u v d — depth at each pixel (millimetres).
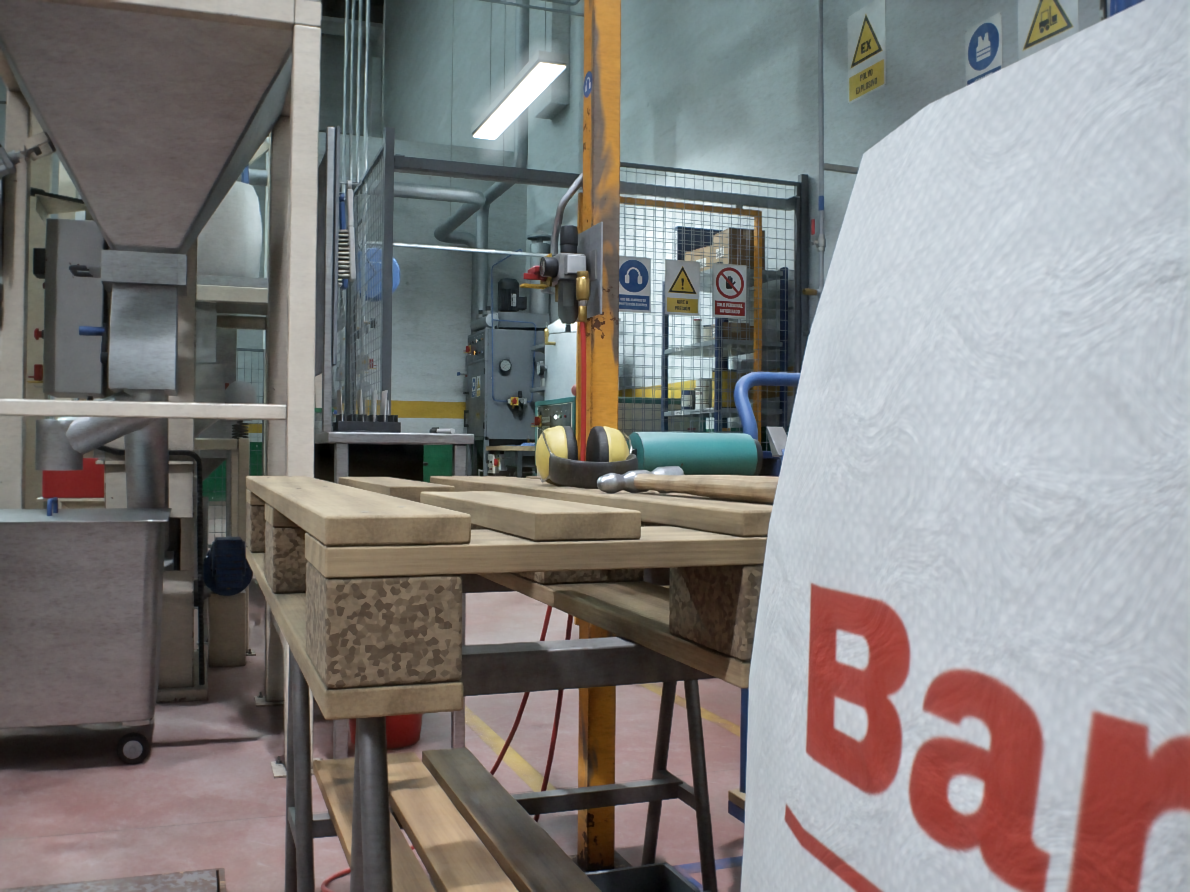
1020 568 278
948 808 292
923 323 332
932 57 4382
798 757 391
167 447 3320
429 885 1357
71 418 2923
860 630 349
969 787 284
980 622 292
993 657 284
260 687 3801
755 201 5219
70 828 2332
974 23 4138
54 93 2752
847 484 362
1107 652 247
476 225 9356
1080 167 281
